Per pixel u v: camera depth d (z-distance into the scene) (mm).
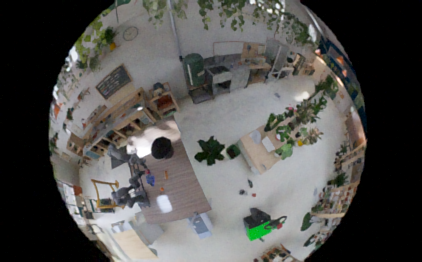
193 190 1352
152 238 984
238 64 2629
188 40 1657
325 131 2376
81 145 1495
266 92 3260
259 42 2170
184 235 1466
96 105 1499
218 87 3122
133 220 1505
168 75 2290
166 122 1897
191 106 3032
